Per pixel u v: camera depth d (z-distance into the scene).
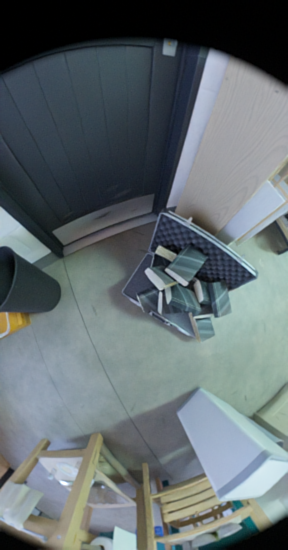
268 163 0.177
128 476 0.566
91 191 0.538
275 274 0.833
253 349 0.754
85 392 0.730
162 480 0.590
